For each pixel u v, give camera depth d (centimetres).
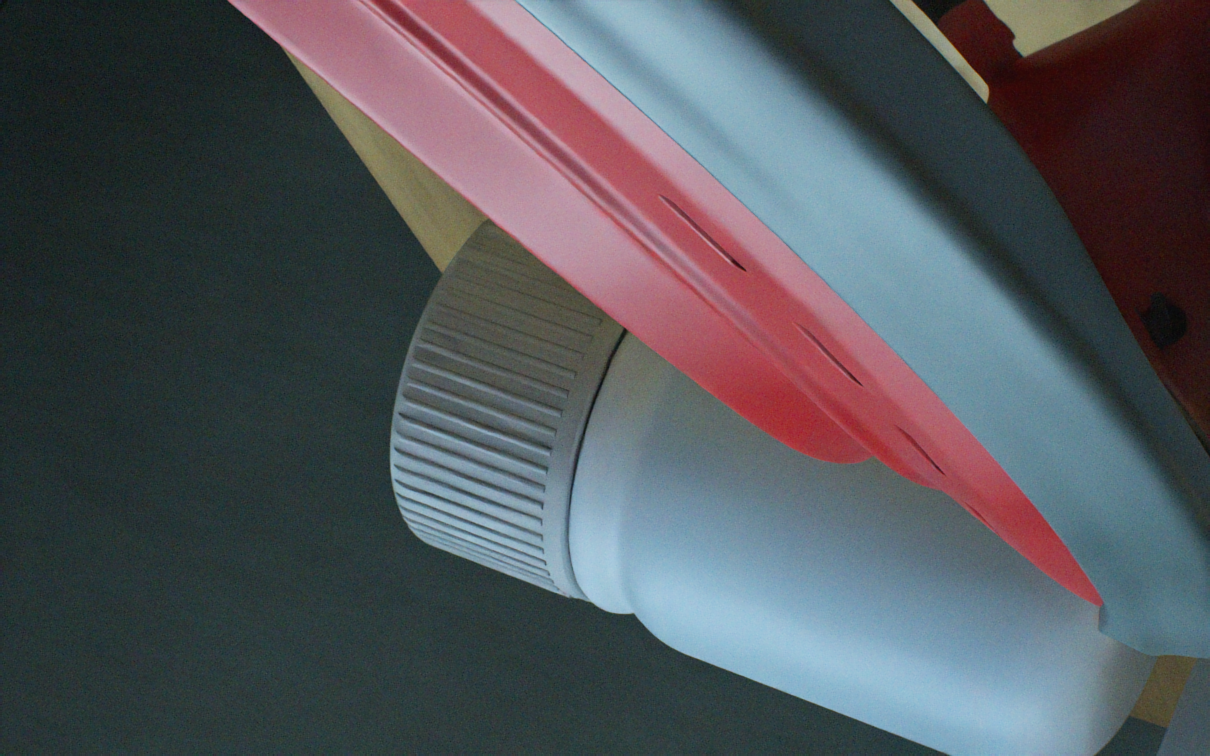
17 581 57.5
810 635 30.3
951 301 13.2
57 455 58.7
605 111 13.0
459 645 53.7
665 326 15.8
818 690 30.9
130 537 57.2
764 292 14.3
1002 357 13.6
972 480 15.5
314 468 56.6
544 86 13.1
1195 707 32.4
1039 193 13.1
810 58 12.2
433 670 53.6
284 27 14.0
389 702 53.6
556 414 31.2
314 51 14.1
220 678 55.0
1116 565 16.0
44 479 58.5
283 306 58.7
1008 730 29.7
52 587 57.2
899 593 29.6
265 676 54.7
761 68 12.1
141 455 58.0
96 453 58.4
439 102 14.2
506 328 31.5
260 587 55.7
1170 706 40.2
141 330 59.5
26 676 56.4
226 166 60.9
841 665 30.3
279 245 59.5
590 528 31.3
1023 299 13.2
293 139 60.7
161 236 60.6
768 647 30.7
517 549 32.1
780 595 30.2
